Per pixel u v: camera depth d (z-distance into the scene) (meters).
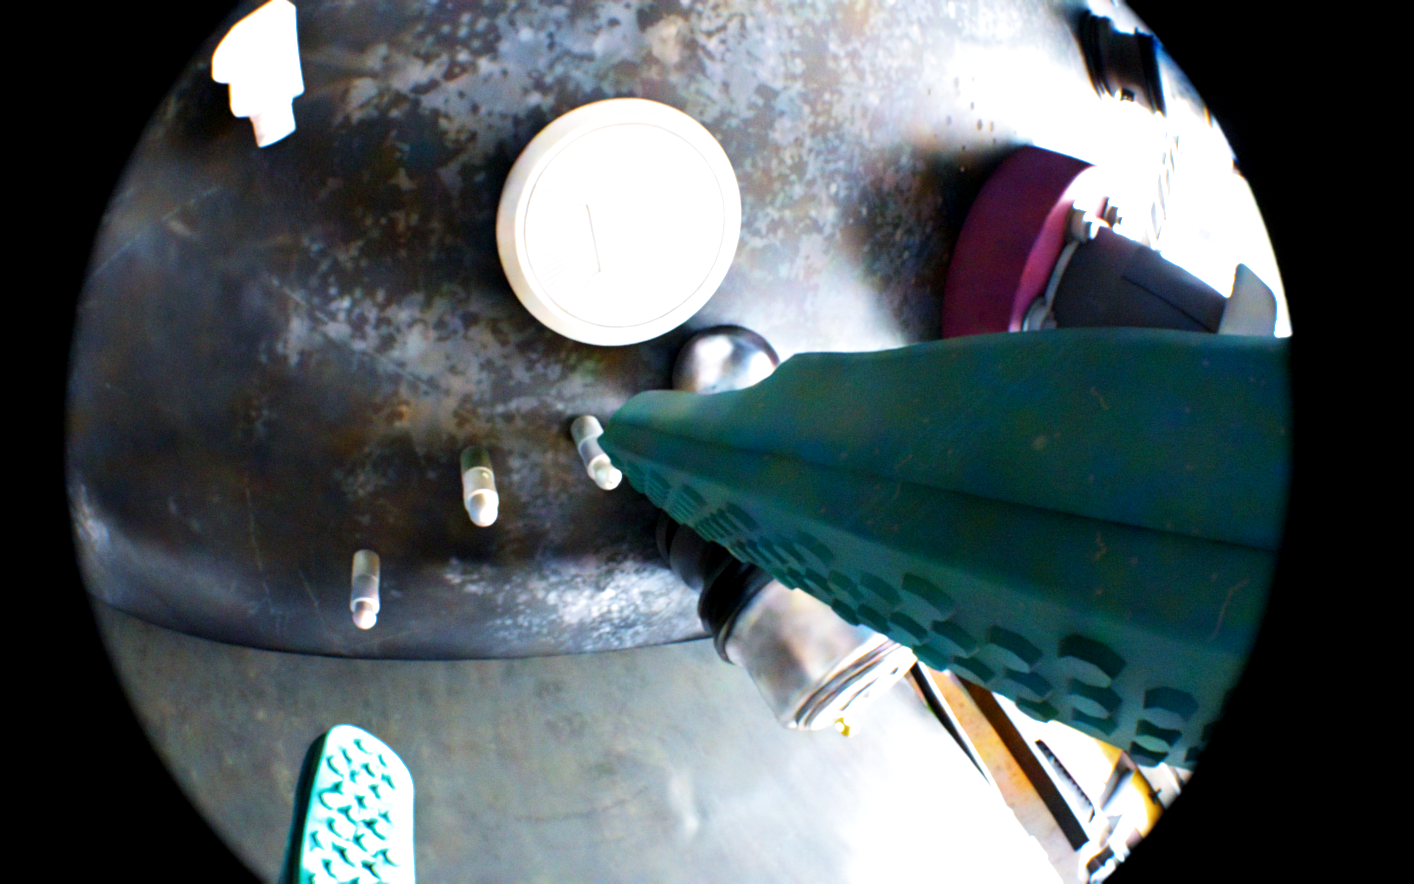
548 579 0.233
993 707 0.458
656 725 0.252
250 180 0.092
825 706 0.158
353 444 0.153
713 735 0.259
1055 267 0.197
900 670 0.179
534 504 0.203
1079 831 0.278
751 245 0.178
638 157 0.120
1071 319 0.195
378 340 0.139
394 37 0.091
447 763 0.182
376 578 0.170
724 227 0.142
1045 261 0.190
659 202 0.129
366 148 0.106
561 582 0.238
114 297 0.075
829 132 0.162
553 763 0.207
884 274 0.214
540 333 0.163
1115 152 0.245
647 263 0.138
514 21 0.103
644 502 0.230
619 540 0.238
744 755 0.252
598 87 0.125
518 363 0.166
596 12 0.110
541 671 0.255
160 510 0.120
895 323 0.235
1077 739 0.556
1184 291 0.138
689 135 0.121
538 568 0.226
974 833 0.222
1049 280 0.200
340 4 0.075
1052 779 0.351
